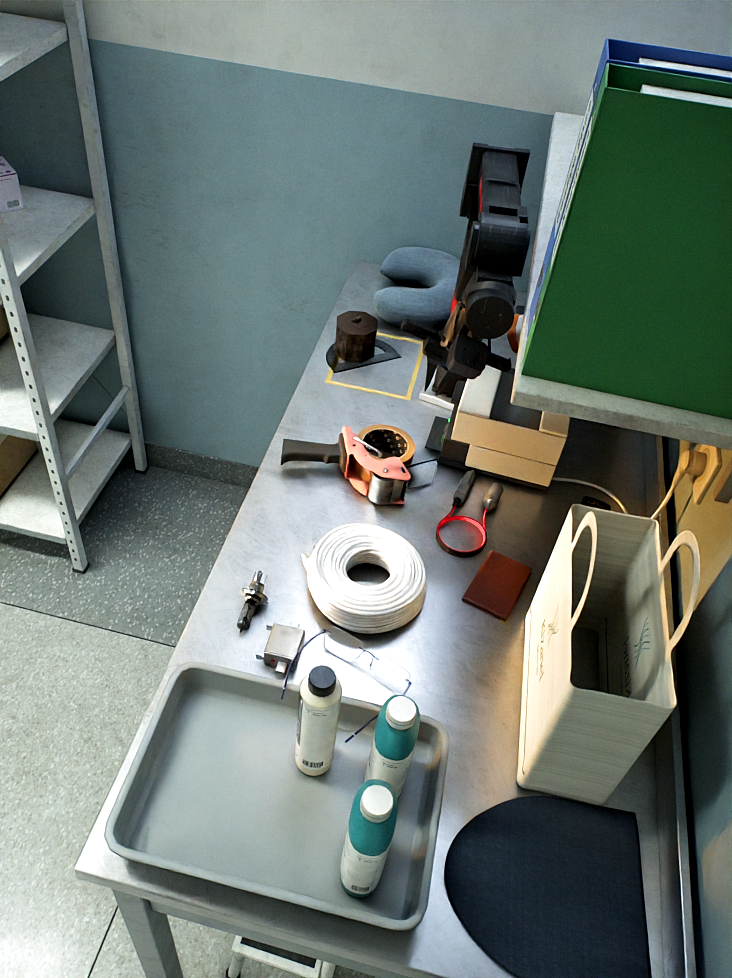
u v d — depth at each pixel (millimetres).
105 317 2194
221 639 1105
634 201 764
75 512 2224
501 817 949
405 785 976
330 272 1930
